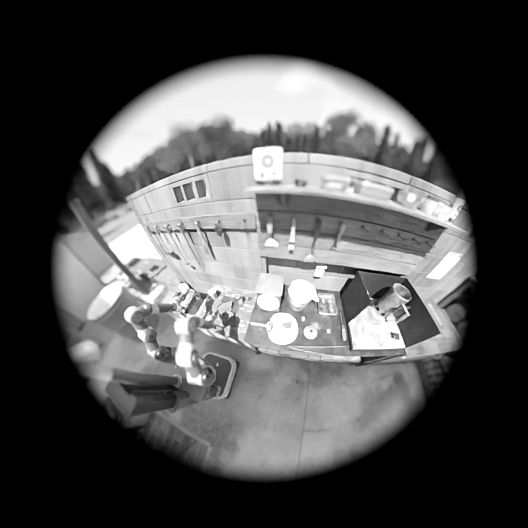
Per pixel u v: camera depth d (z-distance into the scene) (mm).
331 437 560
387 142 16074
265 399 920
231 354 1301
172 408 350
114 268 1950
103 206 17127
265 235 732
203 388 504
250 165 529
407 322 559
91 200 13604
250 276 1166
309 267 921
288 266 966
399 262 586
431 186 293
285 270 1005
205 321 679
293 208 578
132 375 270
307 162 463
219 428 683
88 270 1422
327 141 23714
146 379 321
